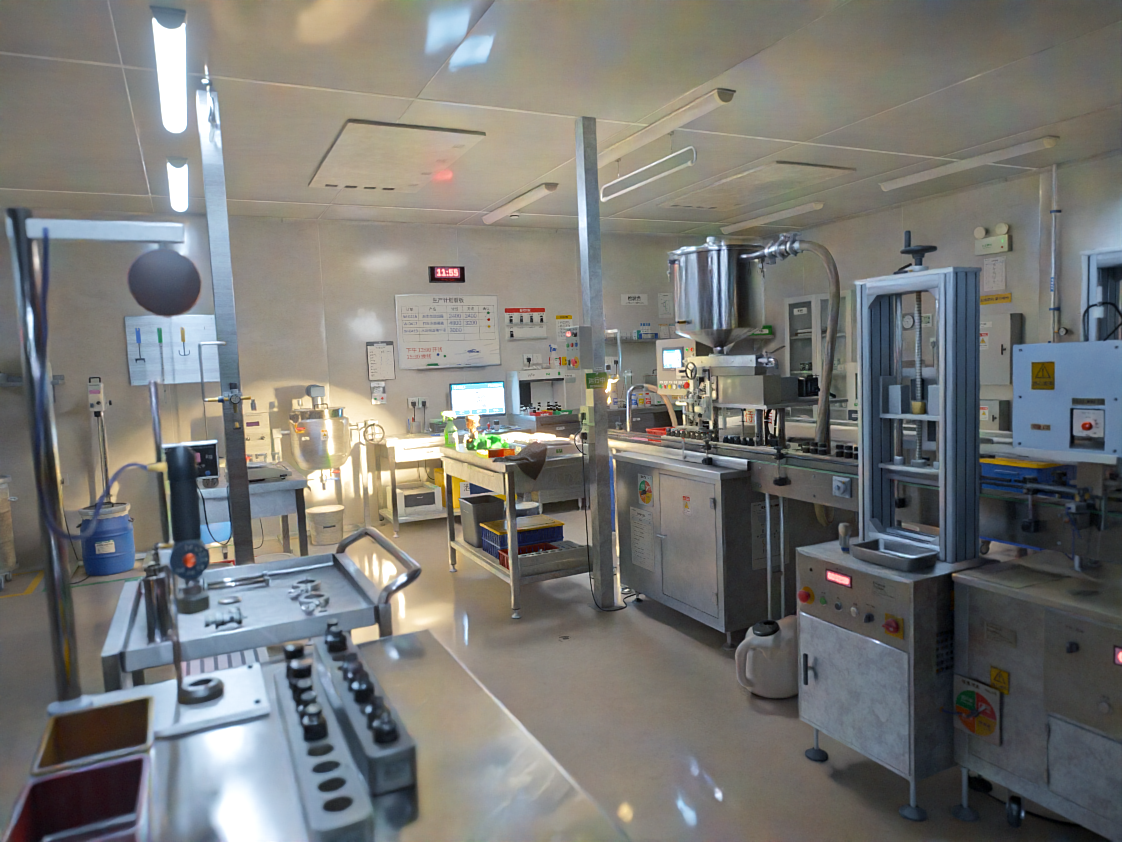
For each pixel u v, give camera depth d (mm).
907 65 3243
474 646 3492
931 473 2220
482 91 3329
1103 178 4978
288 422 5973
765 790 2243
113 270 5395
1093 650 1730
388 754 890
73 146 3845
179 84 2970
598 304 3817
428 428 6242
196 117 3498
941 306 2099
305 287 5970
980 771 2014
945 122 4103
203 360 5668
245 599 1654
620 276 7215
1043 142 4492
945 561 2156
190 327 5617
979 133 4351
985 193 5710
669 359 4077
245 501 3329
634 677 3076
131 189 4767
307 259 5965
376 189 4978
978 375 2136
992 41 3025
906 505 2493
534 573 3914
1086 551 1995
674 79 3285
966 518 2151
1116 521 1924
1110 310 2200
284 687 1086
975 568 2078
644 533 3772
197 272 1106
